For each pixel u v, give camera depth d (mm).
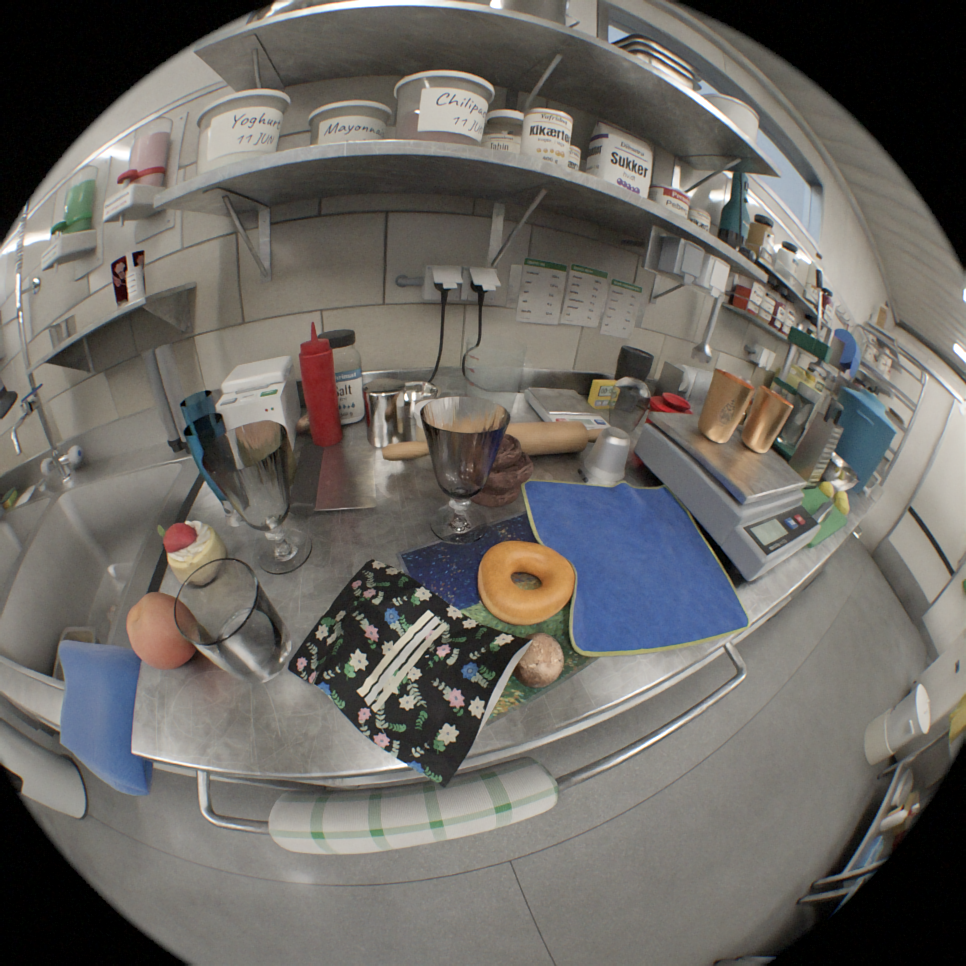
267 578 323
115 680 173
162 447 532
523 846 645
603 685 271
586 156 416
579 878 537
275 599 305
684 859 514
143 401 490
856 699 788
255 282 455
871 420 554
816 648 1123
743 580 377
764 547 341
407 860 583
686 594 354
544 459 551
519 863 597
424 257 533
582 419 643
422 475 487
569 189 321
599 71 163
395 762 208
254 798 624
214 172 154
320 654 259
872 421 551
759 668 1095
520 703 256
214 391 545
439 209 469
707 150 297
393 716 237
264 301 488
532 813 200
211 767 160
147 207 192
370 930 344
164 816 403
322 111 198
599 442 513
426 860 591
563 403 679
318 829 152
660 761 845
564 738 941
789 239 554
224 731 190
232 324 490
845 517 556
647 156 336
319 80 179
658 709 1008
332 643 259
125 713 161
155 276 337
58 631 283
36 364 162
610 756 229
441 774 202
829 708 822
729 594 355
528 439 511
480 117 222
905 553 1272
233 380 433
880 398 1471
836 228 458
